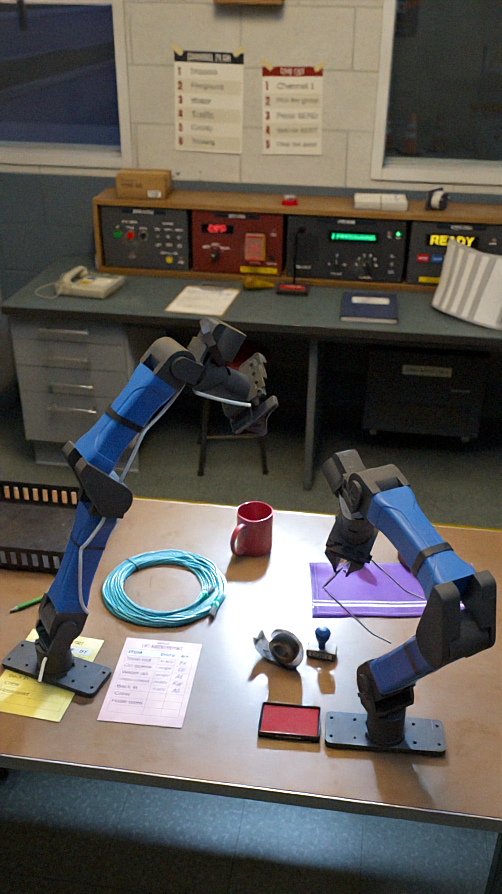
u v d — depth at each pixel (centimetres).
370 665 135.5
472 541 193.6
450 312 312.1
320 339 312.9
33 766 139.0
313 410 332.1
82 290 328.7
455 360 347.4
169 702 149.2
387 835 210.0
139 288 340.7
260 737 142.8
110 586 175.2
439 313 320.0
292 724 144.1
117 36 332.1
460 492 351.2
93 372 334.4
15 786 221.2
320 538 193.8
